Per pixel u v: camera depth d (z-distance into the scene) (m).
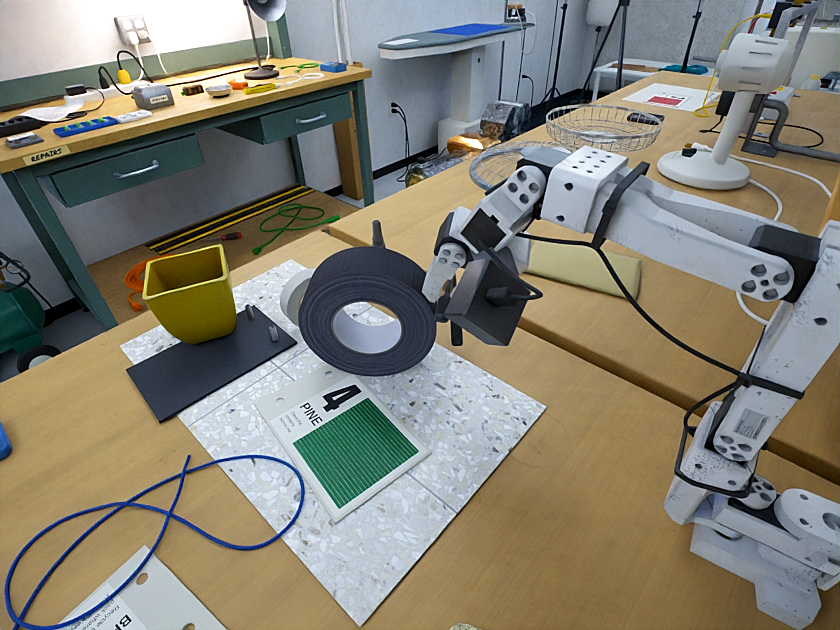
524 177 0.271
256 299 0.610
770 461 0.400
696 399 0.460
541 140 1.101
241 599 0.324
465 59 3.009
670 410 0.449
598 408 0.454
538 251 0.672
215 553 0.351
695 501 0.314
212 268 0.556
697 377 0.483
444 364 0.505
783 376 0.230
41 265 1.917
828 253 0.196
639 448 0.416
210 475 0.405
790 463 0.398
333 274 0.411
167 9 1.883
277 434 0.433
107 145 1.376
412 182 2.317
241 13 2.111
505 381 0.486
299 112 1.827
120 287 1.881
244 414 0.456
